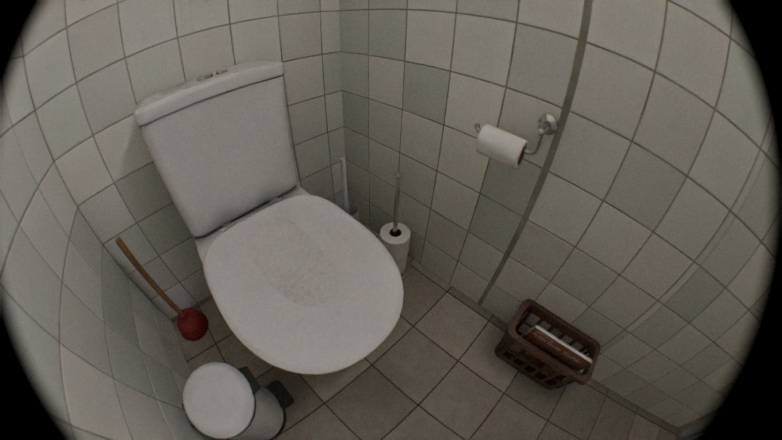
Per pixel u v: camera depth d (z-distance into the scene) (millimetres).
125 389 253
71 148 339
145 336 489
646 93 300
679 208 311
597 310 549
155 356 474
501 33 470
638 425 388
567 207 536
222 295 447
